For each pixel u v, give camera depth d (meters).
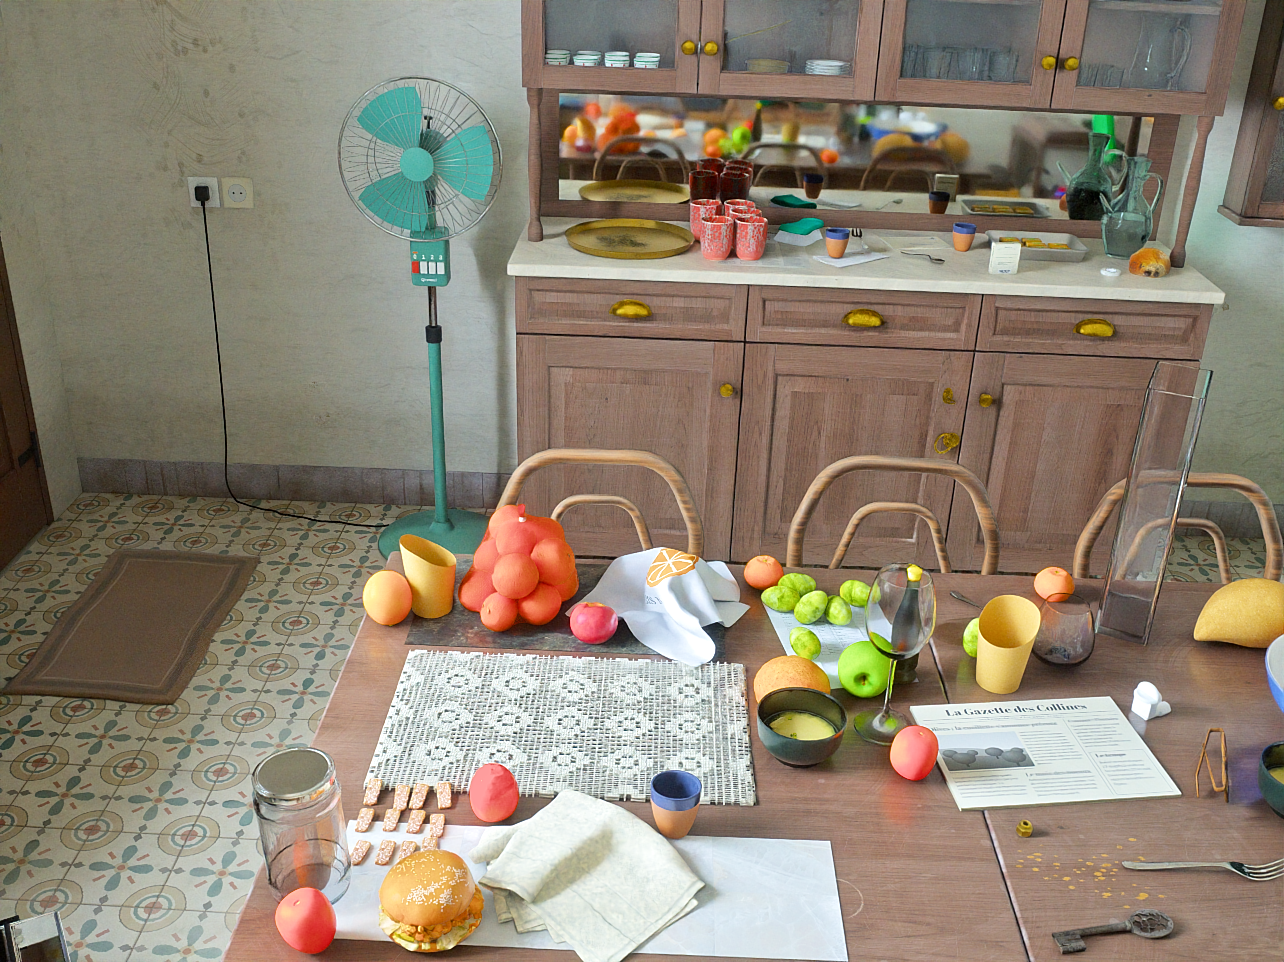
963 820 1.524
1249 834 1.512
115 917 2.337
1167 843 1.495
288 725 2.882
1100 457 3.220
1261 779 1.538
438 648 1.827
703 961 1.315
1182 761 1.637
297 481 3.857
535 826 1.442
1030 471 3.243
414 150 3.050
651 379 3.165
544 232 3.294
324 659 3.125
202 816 2.596
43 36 3.309
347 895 1.381
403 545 1.885
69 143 3.433
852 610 1.953
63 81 3.360
